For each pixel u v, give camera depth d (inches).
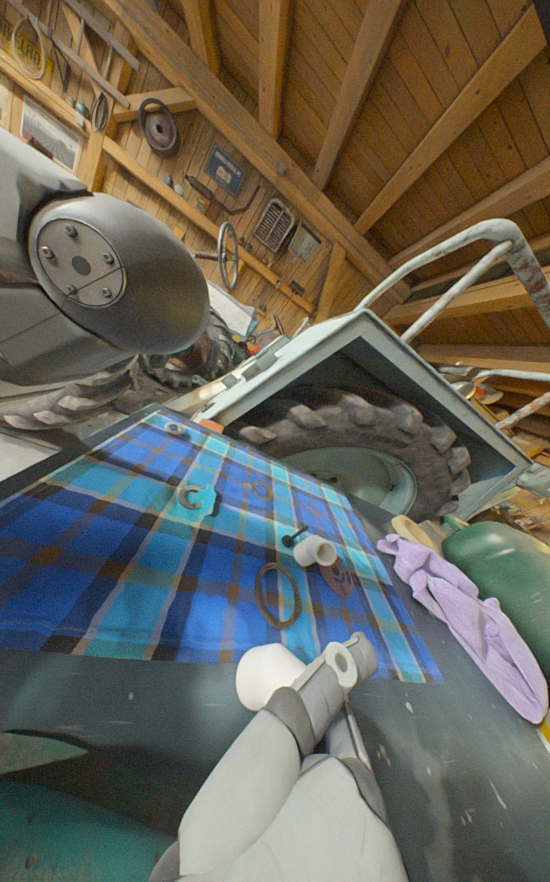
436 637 10.08
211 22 75.24
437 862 4.45
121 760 3.53
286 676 4.45
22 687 3.59
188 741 4.03
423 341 155.90
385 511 21.05
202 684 4.74
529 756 7.59
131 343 4.70
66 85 88.24
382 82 65.84
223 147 100.74
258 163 101.52
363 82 62.23
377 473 30.98
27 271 4.24
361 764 2.31
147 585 5.66
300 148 101.33
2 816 2.31
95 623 4.61
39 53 83.94
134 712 3.98
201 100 88.83
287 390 23.99
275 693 2.84
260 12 61.76
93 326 4.21
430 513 30.83
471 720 7.53
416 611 10.87
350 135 84.04
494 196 71.35
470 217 77.51
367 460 29.37
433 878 4.26
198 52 81.55
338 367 34.12
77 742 3.46
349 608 8.66
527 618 12.56
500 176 69.24
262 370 21.15
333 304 141.10
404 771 5.38
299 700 2.74
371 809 2.03
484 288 84.27
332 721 2.81
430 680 7.94
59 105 88.04
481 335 111.32
